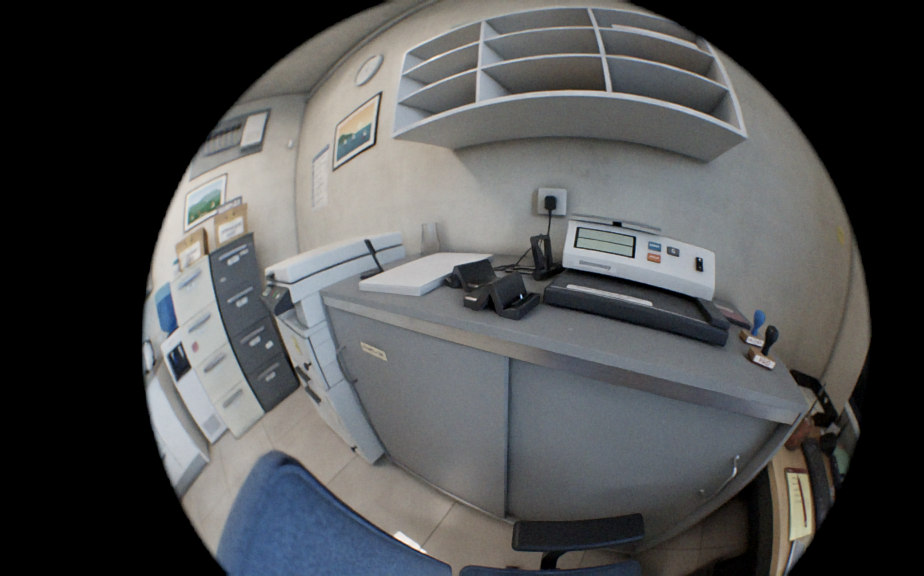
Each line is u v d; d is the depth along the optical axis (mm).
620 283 446
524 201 714
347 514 128
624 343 309
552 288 395
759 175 263
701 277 361
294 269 506
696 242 525
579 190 623
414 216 919
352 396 837
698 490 356
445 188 798
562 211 650
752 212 356
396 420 710
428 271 559
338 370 758
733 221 418
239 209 604
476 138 585
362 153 844
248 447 812
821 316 264
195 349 471
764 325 481
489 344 371
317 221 1277
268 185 957
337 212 1130
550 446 477
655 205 538
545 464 517
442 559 647
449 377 465
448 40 225
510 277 391
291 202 1301
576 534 285
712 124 166
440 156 731
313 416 1231
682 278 378
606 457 425
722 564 291
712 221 462
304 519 79
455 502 904
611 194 586
